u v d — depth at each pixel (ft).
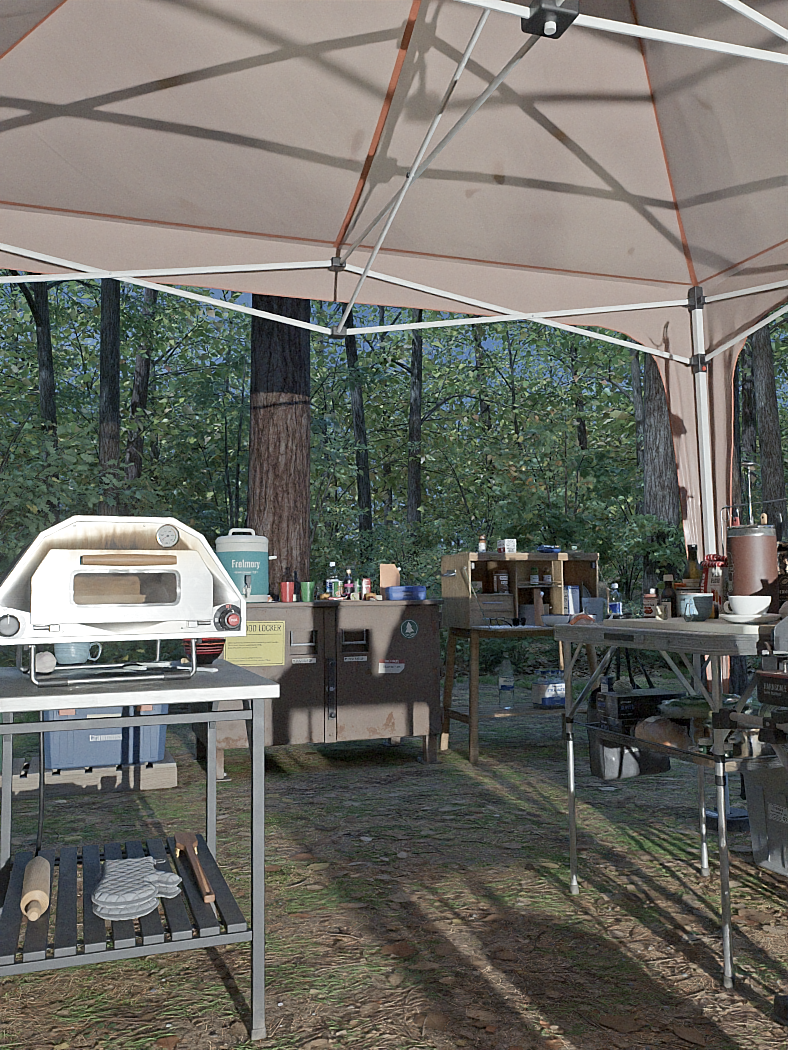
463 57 6.915
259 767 6.287
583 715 21.460
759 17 6.303
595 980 6.990
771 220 10.130
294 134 8.776
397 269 10.697
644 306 11.644
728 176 9.691
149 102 8.263
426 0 7.993
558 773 14.779
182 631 6.418
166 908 6.477
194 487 122.045
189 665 7.970
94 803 13.126
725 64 8.372
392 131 8.990
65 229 9.489
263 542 15.110
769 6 7.632
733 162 9.457
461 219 10.118
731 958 6.868
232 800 13.157
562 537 31.909
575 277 11.521
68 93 8.134
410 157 9.270
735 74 8.411
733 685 20.581
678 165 9.958
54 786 13.592
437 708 15.774
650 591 9.376
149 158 8.778
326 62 8.213
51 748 13.722
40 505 29.638
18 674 7.321
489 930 8.023
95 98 8.189
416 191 9.672
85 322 94.984
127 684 6.373
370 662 15.445
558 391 109.844
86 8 7.612
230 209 9.559
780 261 10.742
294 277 10.282
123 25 7.721
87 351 97.848
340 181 9.428
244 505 46.522
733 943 7.672
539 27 5.755
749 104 8.643
